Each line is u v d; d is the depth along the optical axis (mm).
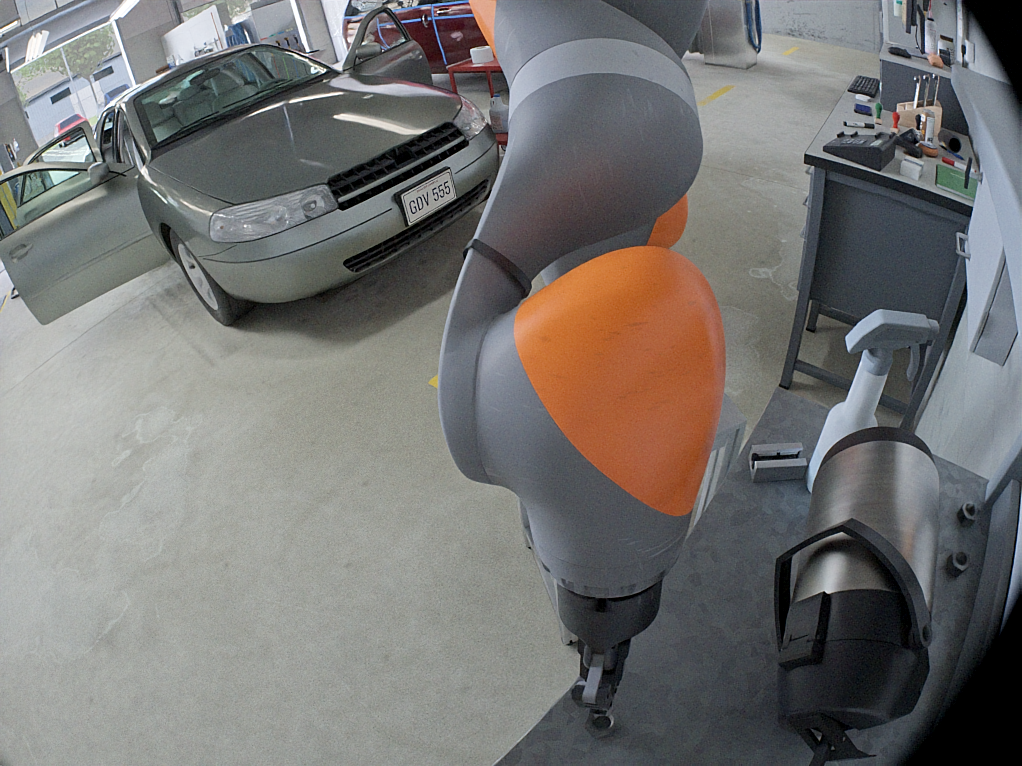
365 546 1694
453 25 5518
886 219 1207
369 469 1955
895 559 309
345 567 1641
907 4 1238
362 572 1617
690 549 552
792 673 326
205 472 2096
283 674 1361
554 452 256
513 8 350
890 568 306
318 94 3086
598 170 303
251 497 1947
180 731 1211
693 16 395
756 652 432
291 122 2737
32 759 1058
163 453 2237
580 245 362
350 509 1826
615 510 264
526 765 406
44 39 5714
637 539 274
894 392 1613
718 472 948
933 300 1188
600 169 303
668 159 302
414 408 2158
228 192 2317
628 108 285
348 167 2317
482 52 3542
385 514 1783
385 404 2210
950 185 984
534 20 333
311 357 2569
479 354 292
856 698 260
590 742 411
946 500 465
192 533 1848
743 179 3172
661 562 290
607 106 287
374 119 2629
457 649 1357
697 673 437
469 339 302
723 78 5346
